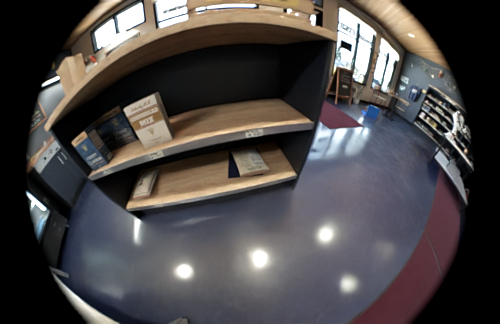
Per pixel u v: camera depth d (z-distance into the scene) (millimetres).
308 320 281
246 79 580
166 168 797
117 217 652
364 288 312
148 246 549
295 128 458
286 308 349
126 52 127
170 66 418
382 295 225
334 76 2039
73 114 185
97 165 326
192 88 541
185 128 472
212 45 391
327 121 1548
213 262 530
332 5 820
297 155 661
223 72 525
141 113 302
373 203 667
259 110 549
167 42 189
